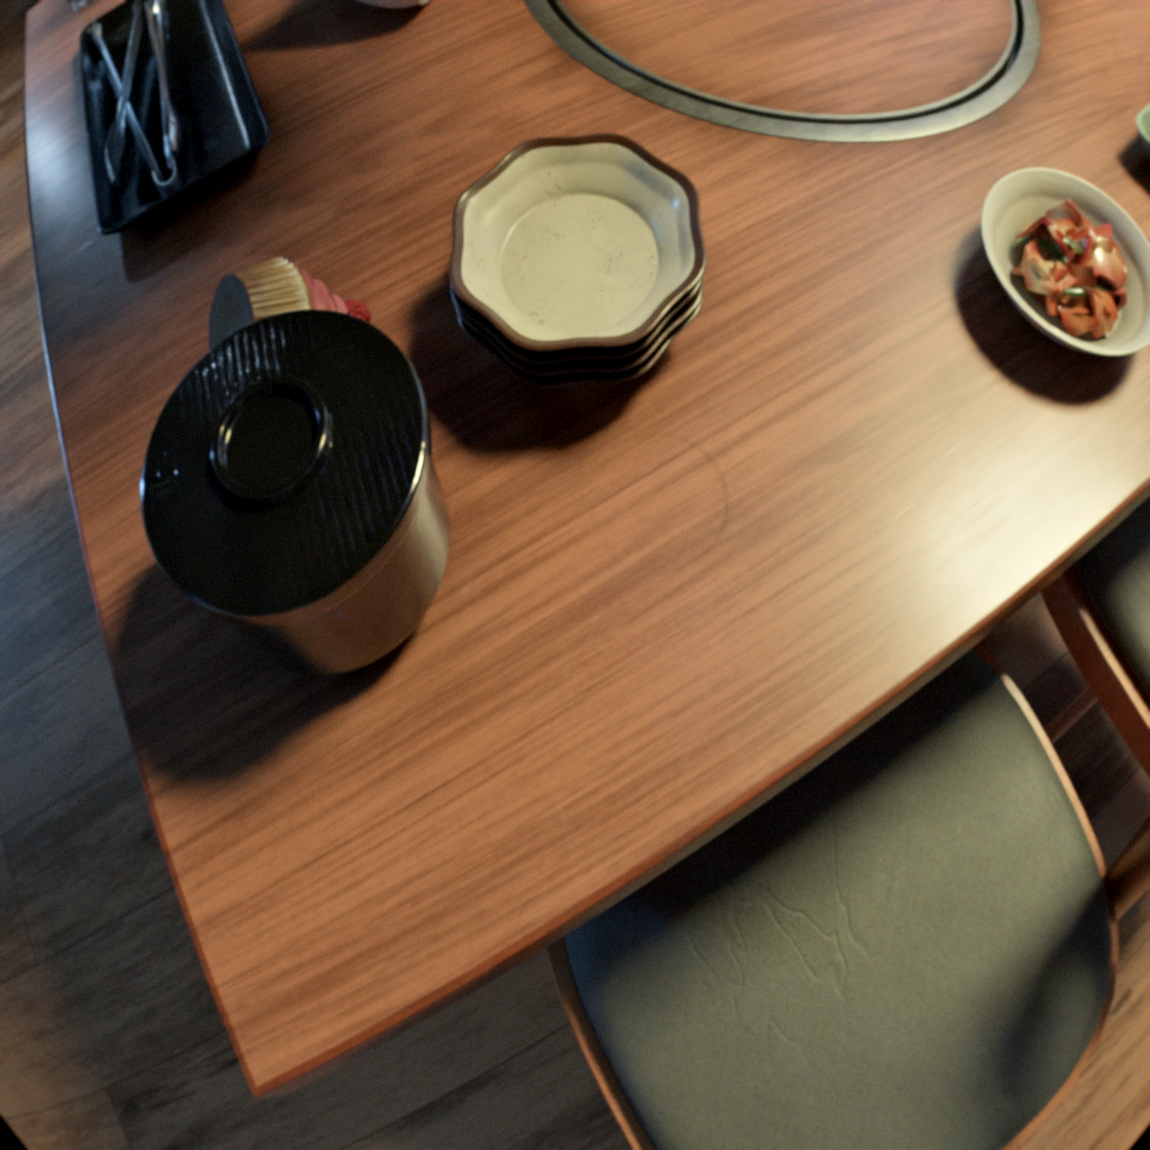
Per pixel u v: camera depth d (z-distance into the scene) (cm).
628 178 43.5
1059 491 40.1
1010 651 113.0
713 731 36.9
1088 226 42.8
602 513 41.0
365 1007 33.3
